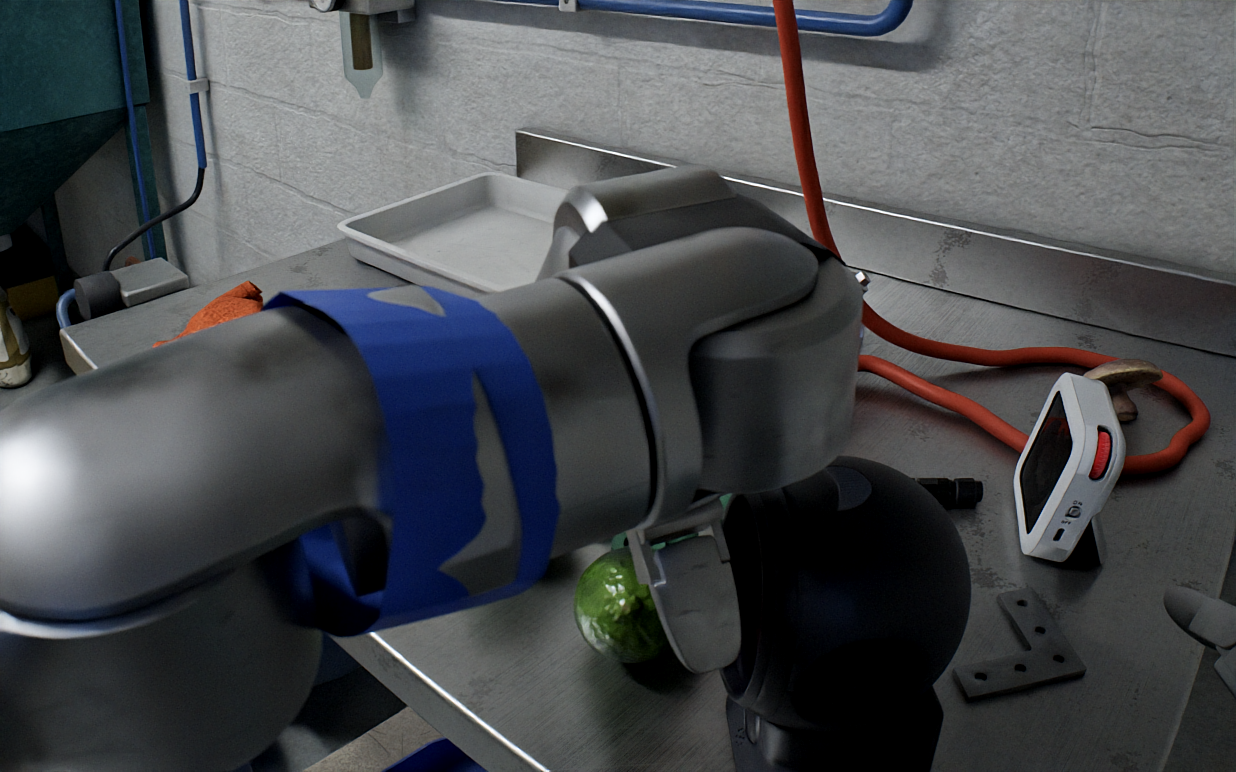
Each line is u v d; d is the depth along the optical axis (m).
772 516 0.280
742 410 0.179
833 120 0.787
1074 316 0.626
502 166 1.123
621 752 0.318
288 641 0.145
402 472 0.143
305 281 0.815
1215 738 0.547
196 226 1.868
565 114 1.030
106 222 2.344
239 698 0.134
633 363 0.171
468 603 0.156
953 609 0.252
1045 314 0.646
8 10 1.610
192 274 1.939
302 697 0.151
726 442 0.182
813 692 0.248
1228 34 0.533
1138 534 0.392
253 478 0.139
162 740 0.127
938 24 0.701
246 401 0.151
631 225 0.224
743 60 0.848
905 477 0.291
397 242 0.892
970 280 0.690
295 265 0.851
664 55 0.915
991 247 0.673
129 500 0.131
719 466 0.184
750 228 0.209
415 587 0.144
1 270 2.703
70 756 0.124
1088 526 0.408
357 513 0.142
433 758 0.909
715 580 0.247
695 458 0.169
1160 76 0.574
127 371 0.162
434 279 0.770
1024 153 0.662
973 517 0.435
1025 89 0.655
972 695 0.314
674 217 0.226
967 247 0.689
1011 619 0.355
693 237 0.207
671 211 0.230
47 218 2.512
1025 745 0.284
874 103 0.755
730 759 0.308
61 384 0.162
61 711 0.119
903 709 0.266
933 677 0.249
